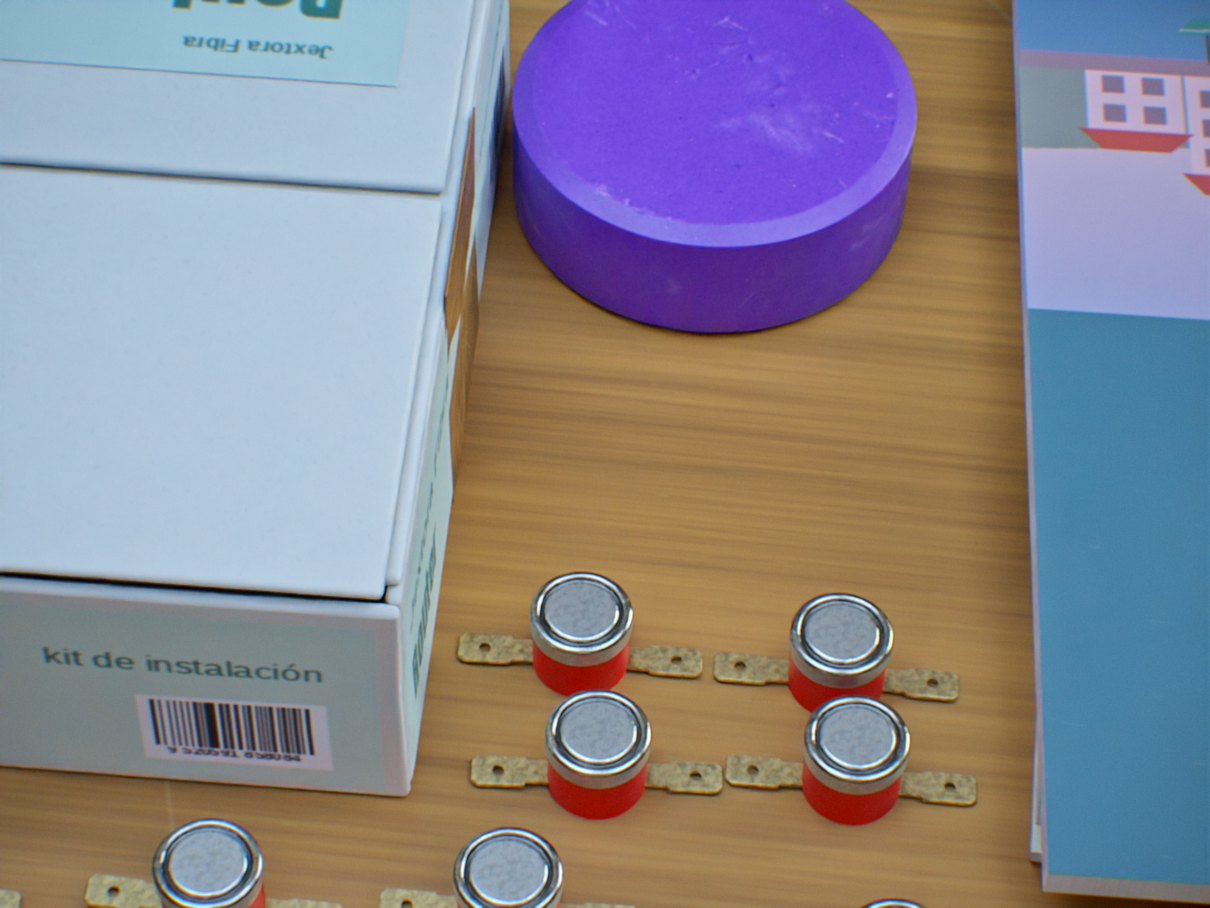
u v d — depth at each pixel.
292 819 0.551
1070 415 0.590
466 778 0.557
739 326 0.622
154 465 0.523
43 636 0.523
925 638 0.579
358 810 0.553
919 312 0.631
